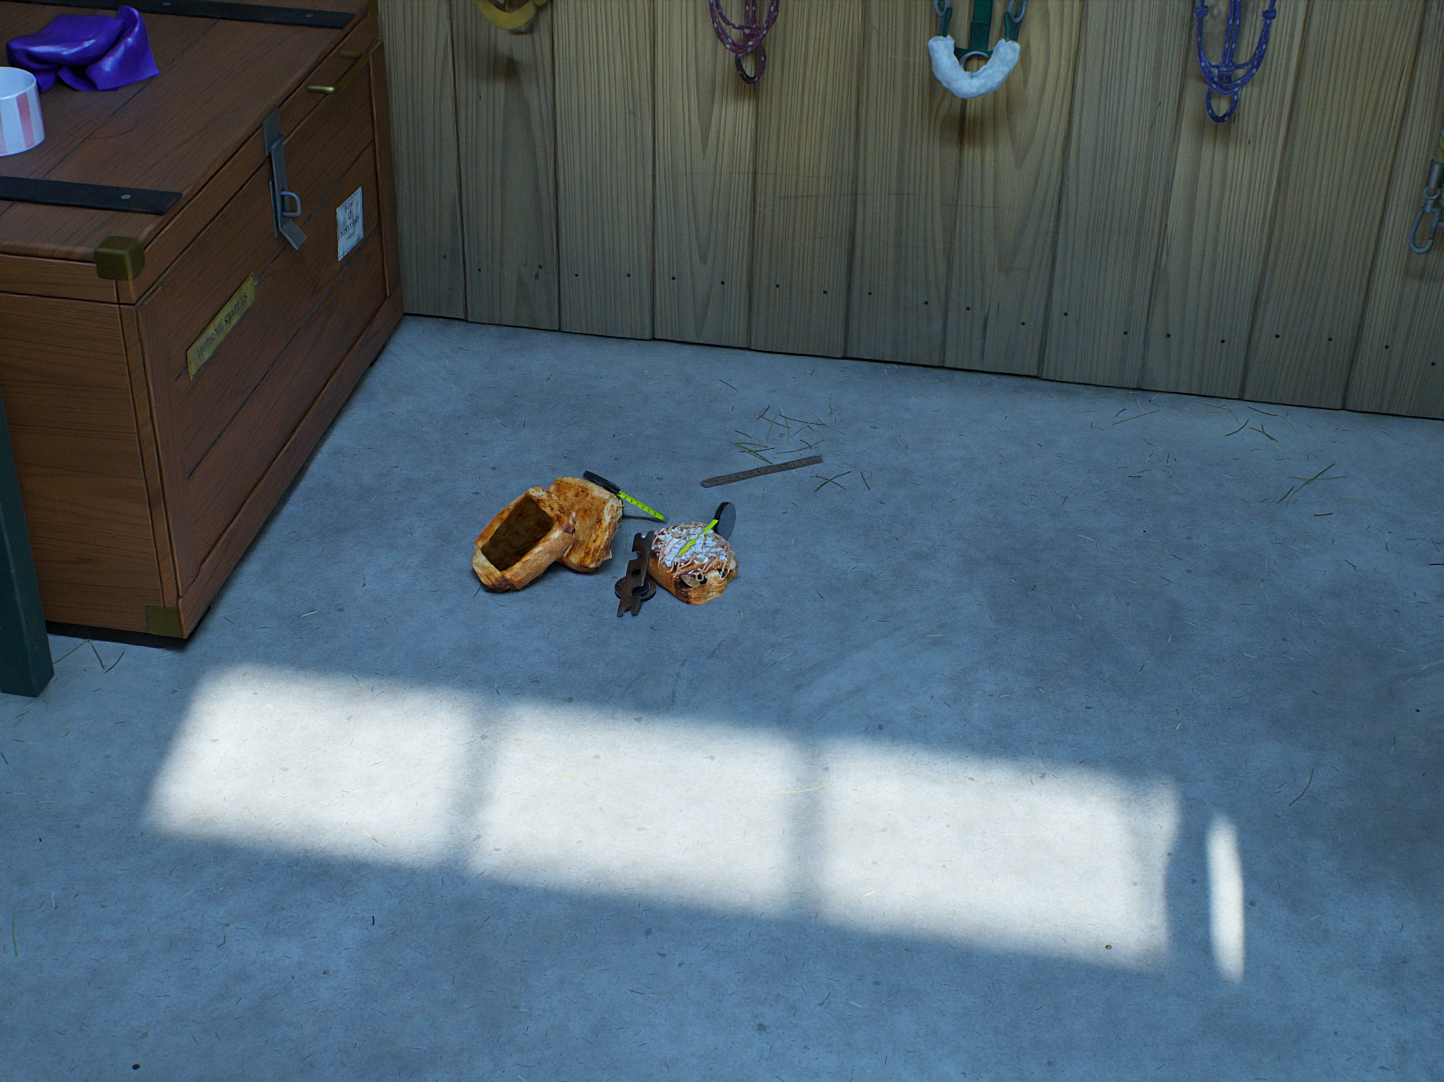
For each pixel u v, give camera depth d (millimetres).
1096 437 2828
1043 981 1977
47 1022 1908
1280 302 2826
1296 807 2196
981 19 2683
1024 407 2892
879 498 2687
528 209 2944
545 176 2912
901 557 2574
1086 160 2766
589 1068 1875
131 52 2456
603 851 2116
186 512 2305
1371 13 2600
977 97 2745
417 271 3028
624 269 2969
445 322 3066
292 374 2604
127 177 2249
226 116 2396
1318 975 1992
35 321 2159
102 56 2446
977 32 2689
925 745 2269
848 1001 1950
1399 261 2766
